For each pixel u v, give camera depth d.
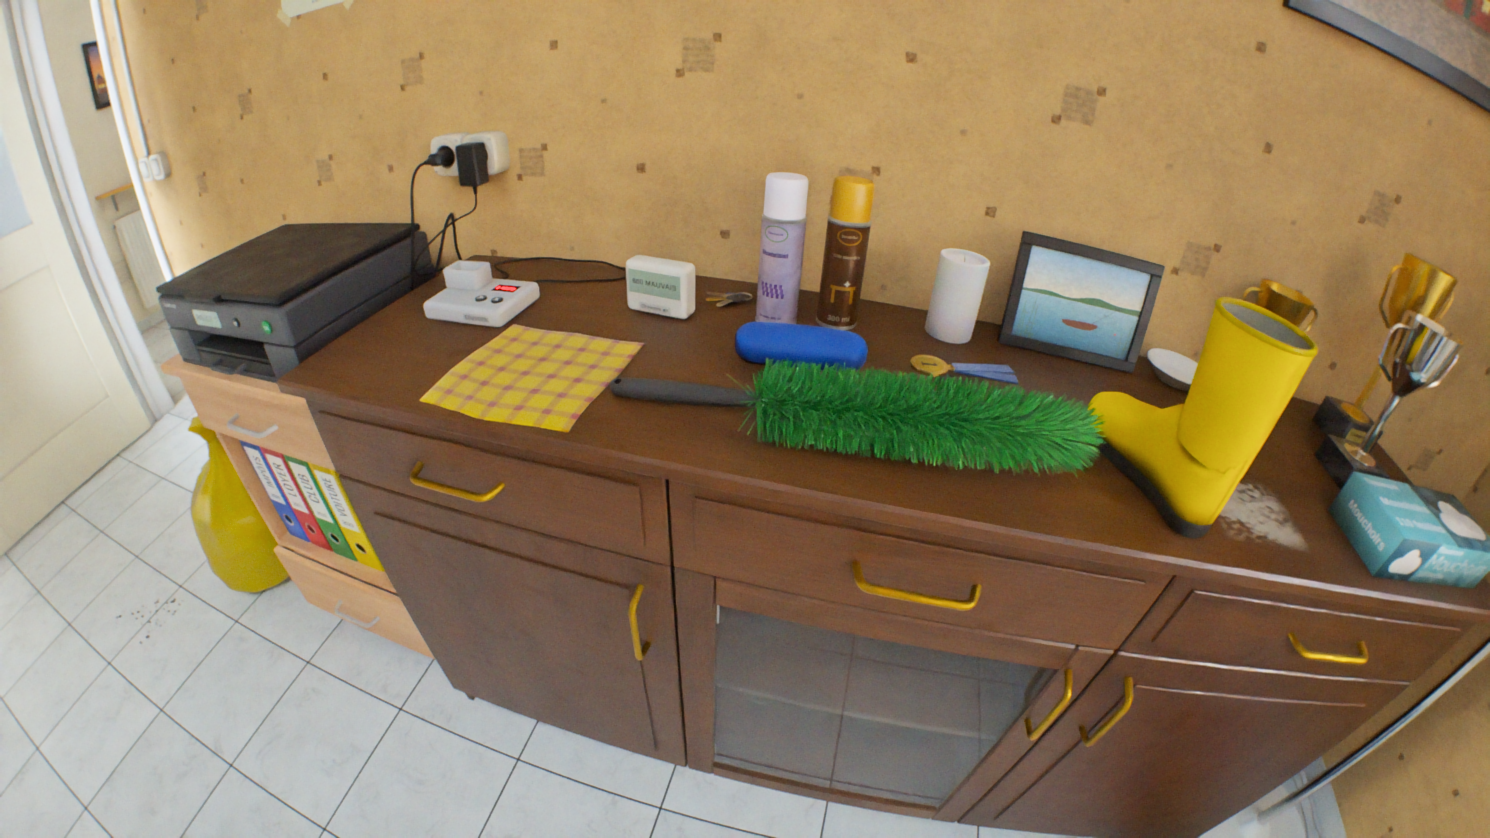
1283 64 0.510
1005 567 0.534
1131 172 0.669
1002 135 0.694
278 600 1.310
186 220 1.120
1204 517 0.466
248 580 1.267
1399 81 0.449
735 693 1.153
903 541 0.545
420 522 0.748
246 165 0.983
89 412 1.545
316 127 0.900
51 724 0.847
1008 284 0.815
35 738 0.802
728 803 1.048
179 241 1.172
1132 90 0.606
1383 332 0.649
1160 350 0.775
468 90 0.813
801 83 0.719
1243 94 0.554
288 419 0.802
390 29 0.763
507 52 0.765
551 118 0.821
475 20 0.739
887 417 0.525
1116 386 0.716
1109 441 0.572
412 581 0.854
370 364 0.662
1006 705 0.832
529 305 0.807
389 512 0.757
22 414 1.258
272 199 1.024
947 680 0.871
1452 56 0.383
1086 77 0.615
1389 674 0.494
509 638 0.871
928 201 0.776
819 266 0.876
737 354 0.710
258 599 1.301
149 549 1.366
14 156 1.014
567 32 0.733
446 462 0.646
